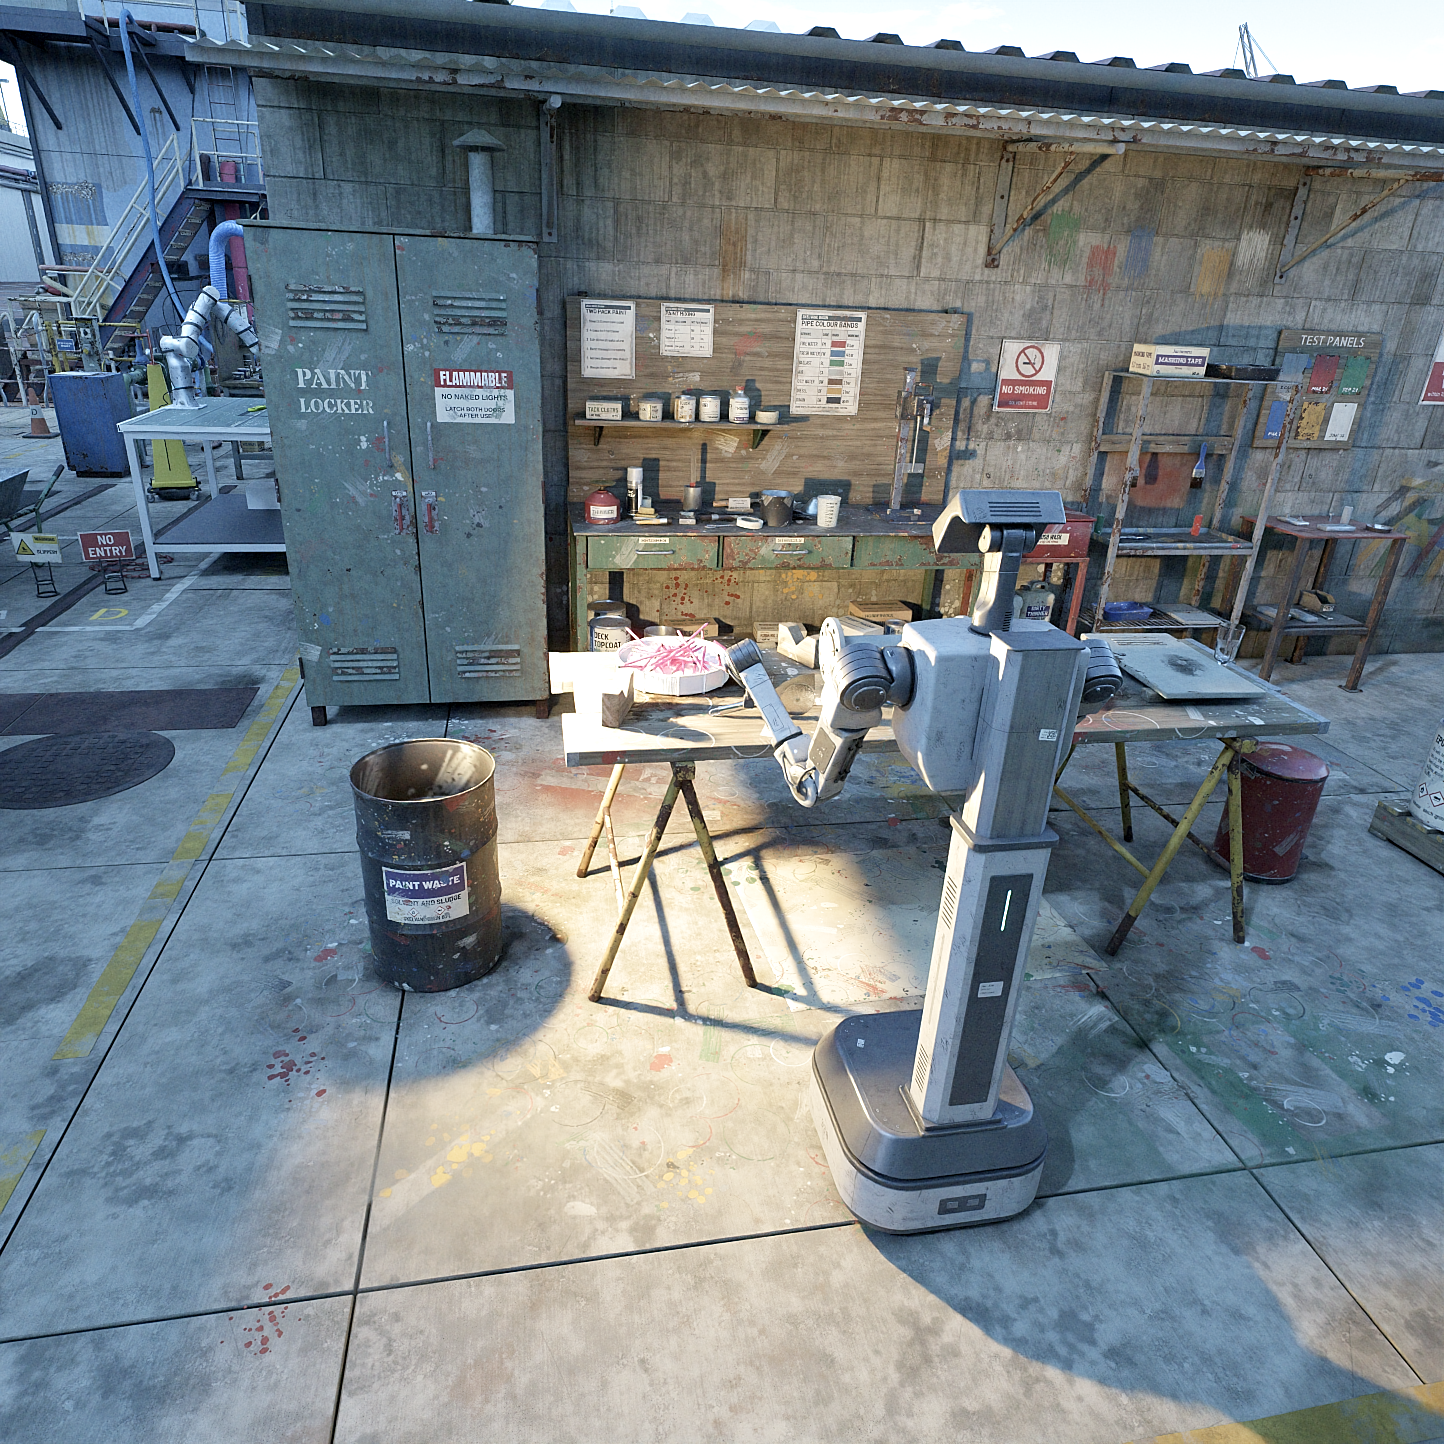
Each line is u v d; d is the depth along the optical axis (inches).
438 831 94.89
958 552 68.16
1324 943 117.67
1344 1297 75.05
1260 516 184.96
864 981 107.18
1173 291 179.43
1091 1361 69.60
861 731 70.89
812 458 177.42
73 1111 85.99
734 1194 81.15
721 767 154.04
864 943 113.50
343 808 136.84
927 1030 73.60
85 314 699.56
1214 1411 66.81
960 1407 66.30
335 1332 69.09
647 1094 90.79
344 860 124.72
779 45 144.84
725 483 176.28
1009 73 152.85
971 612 171.36
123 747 150.78
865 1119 76.36
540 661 162.49
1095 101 163.85
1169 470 193.50
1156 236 174.82
